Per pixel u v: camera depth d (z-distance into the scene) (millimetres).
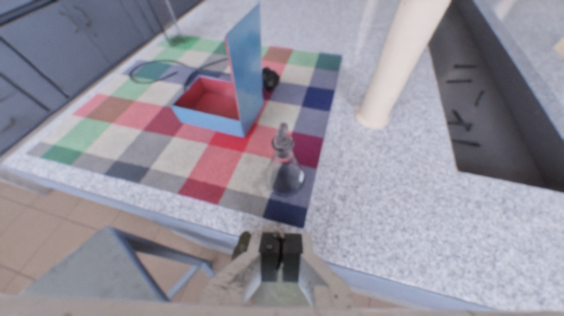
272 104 432
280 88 462
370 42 586
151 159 354
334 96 451
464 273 257
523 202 310
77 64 1274
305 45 577
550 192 319
